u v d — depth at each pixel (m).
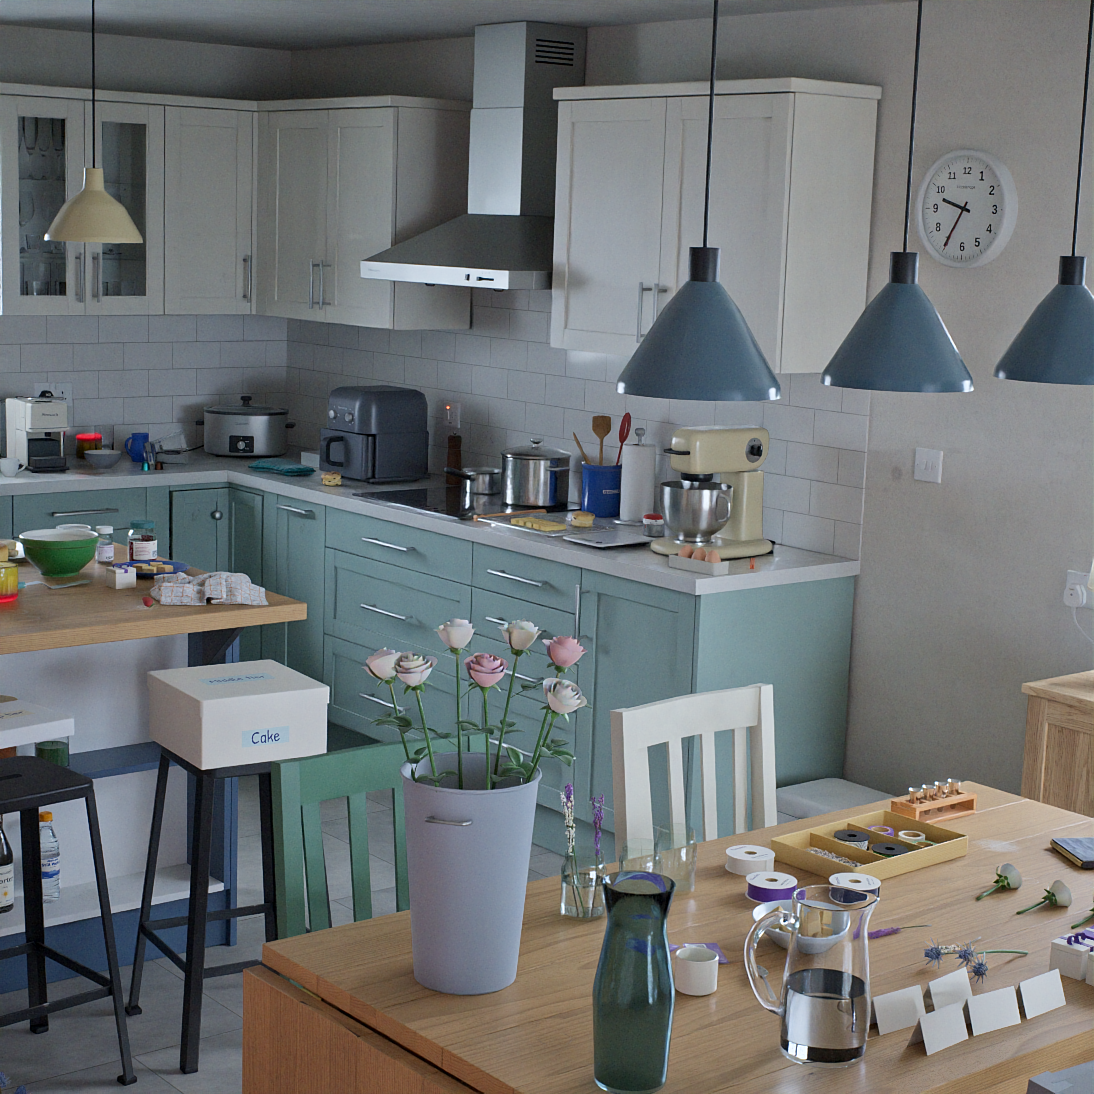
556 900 3.156
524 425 6.615
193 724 4.196
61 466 6.746
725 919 3.096
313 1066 2.779
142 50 7.178
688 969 2.778
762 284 5.246
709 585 5.158
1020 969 2.928
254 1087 2.914
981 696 5.219
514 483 6.248
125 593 4.687
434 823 2.710
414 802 2.729
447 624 2.852
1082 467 4.919
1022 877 3.347
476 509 6.176
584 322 5.820
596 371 6.309
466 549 5.921
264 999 2.871
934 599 5.318
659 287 5.546
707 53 5.824
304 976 2.842
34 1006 4.012
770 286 5.213
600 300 5.757
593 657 5.505
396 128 6.486
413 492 6.504
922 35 5.202
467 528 5.875
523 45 6.086
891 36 5.283
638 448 5.974
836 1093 2.487
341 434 6.733
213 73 7.369
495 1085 2.500
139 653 4.895
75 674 4.795
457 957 2.745
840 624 5.498
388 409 6.683
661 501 5.471
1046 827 3.634
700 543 5.461
